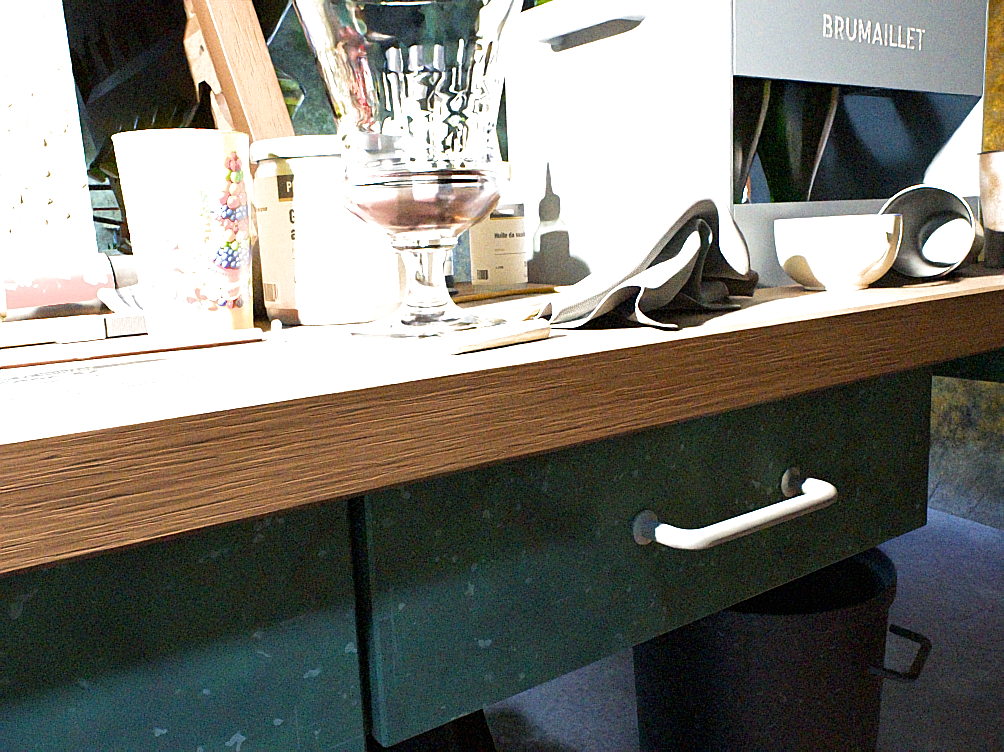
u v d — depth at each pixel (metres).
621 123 0.800
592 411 0.453
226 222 0.549
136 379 0.401
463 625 0.444
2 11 0.761
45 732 0.337
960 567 2.409
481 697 0.456
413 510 0.420
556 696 1.846
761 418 0.561
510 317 0.607
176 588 0.359
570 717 1.766
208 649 0.370
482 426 0.414
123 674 0.351
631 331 0.502
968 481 2.826
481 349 0.452
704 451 0.533
